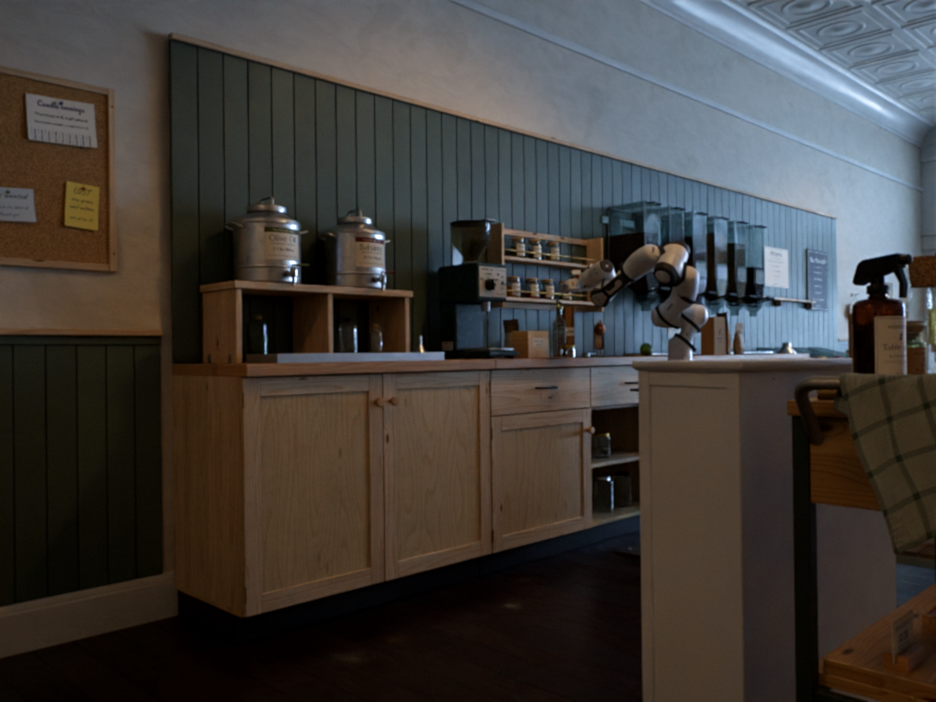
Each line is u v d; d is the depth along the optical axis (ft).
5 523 8.340
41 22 8.672
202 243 9.790
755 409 5.579
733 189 18.976
